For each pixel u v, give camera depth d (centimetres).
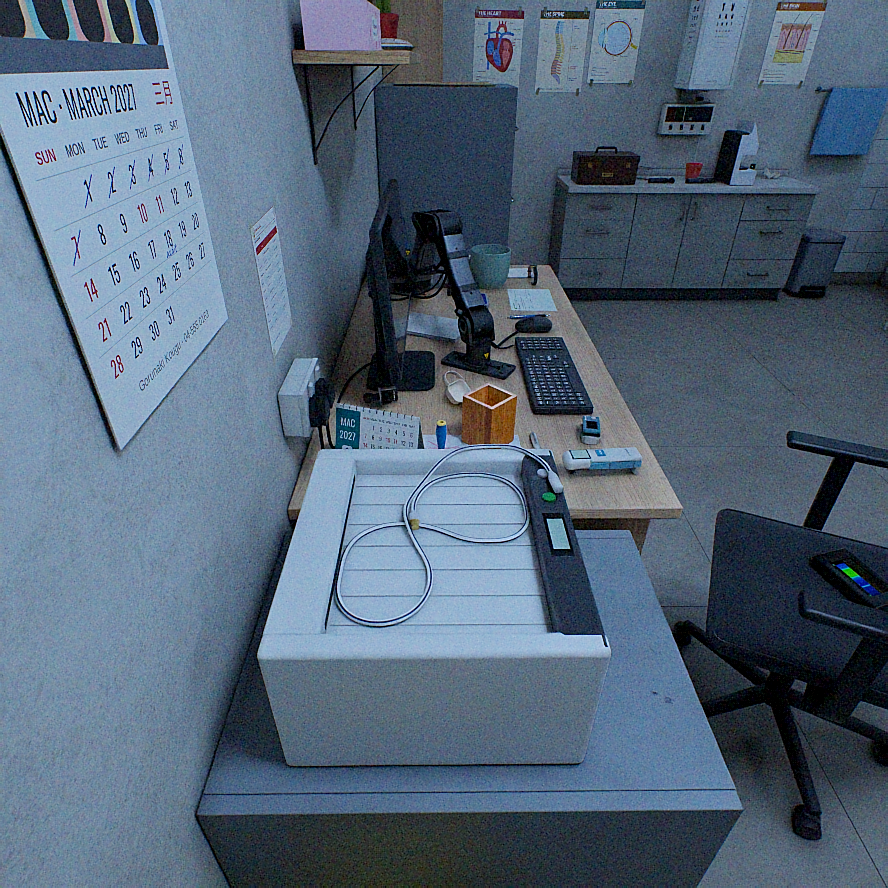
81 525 44.5
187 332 61.9
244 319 82.1
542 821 66.6
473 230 281.7
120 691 49.9
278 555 99.4
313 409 102.0
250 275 84.7
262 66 90.7
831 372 317.9
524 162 395.6
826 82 371.8
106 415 47.0
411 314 181.0
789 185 371.4
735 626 117.6
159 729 56.9
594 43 358.7
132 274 50.8
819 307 402.4
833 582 125.6
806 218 378.2
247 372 83.3
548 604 65.8
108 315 47.1
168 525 58.8
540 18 351.5
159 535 56.9
